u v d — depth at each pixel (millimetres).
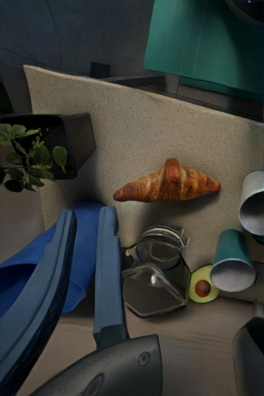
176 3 301
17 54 980
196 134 355
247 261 355
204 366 367
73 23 912
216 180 388
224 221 424
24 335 97
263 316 494
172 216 424
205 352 389
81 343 355
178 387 337
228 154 367
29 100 707
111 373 79
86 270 296
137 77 689
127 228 440
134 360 82
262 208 372
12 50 976
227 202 406
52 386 79
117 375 79
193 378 349
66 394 78
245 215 342
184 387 339
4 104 1077
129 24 910
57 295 111
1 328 99
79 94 334
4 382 91
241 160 371
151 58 336
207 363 372
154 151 370
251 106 1046
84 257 309
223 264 418
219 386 350
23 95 701
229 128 349
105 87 329
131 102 338
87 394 77
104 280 120
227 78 345
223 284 384
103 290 114
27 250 277
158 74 961
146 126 353
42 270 117
